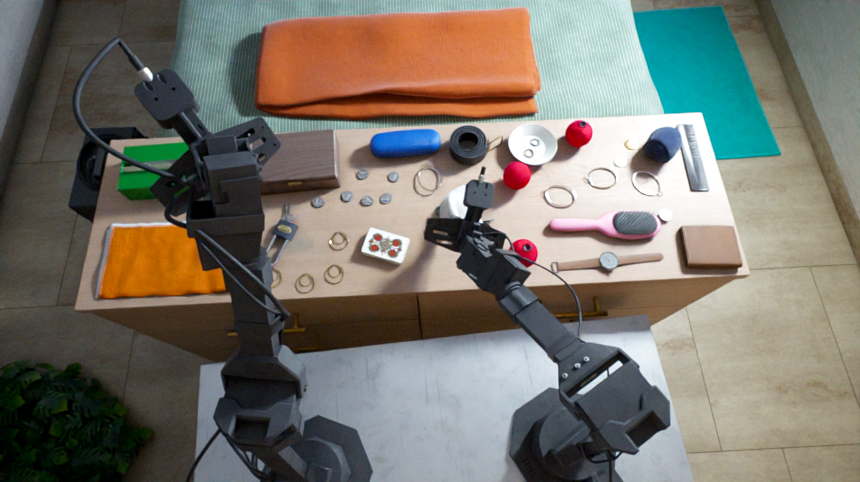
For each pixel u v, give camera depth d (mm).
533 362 1070
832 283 1827
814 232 1902
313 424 1017
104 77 2180
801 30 2067
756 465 1604
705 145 1157
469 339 1089
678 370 1714
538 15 1550
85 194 1634
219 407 621
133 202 1106
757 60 2206
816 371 1712
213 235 500
